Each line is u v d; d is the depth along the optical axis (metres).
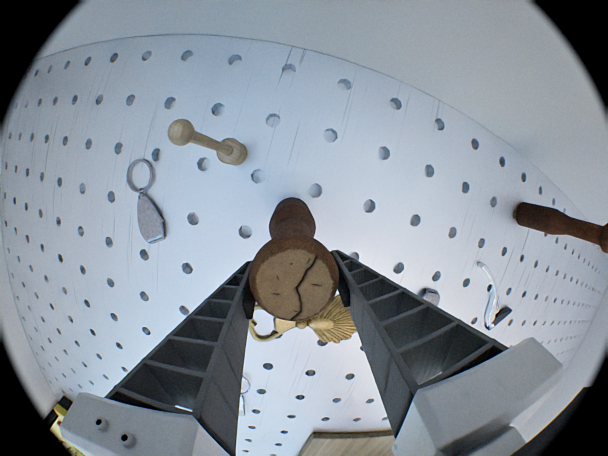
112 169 0.181
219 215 0.200
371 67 0.174
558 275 0.258
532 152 0.181
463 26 0.081
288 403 0.259
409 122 0.192
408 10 0.088
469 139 0.198
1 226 0.168
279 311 0.070
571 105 0.077
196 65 0.166
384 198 0.206
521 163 0.207
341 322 0.228
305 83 0.179
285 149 0.191
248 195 0.198
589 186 0.147
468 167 0.205
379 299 0.057
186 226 0.200
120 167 0.181
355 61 0.172
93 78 0.153
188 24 0.138
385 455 0.305
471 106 0.169
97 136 0.170
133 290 0.210
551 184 0.217
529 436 0.375
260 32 0.152
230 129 0.184
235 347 0.054
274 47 0.169
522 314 0.264
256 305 0.218
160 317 0.219
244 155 0.182
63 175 0.173
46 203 0.177
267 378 0.246
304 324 0.222
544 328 0.287
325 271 0.068
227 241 0.206
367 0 0.091
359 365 0.249
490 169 0.207
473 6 0.062
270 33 0.152
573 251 0.254
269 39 0.162
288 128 0.187
